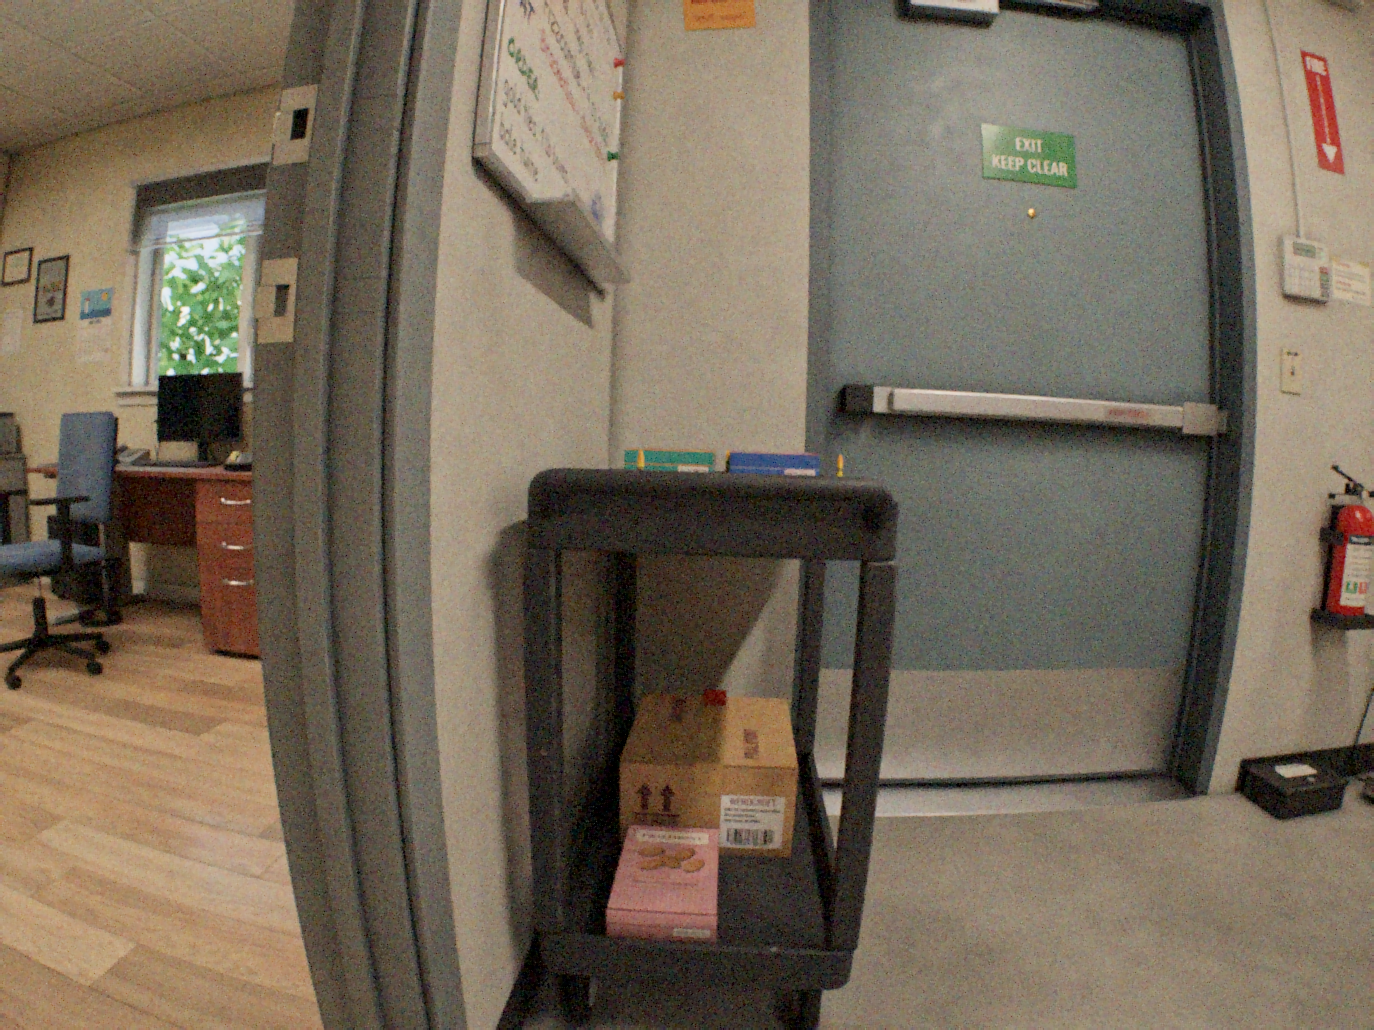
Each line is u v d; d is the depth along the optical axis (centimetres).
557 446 115.4
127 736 171.8
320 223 52.8
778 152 155.0
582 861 113.9
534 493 78.7
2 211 318.7
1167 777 171.5
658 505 82.3
